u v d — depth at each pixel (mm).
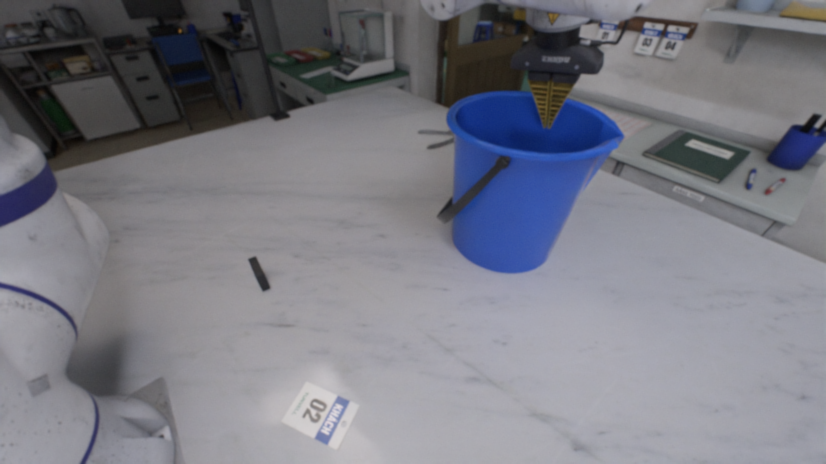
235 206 788
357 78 1849
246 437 406
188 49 2948
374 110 1271
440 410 430
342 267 630
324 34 2468
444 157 970
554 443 399
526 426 414
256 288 592
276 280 606
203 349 499
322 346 503
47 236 307
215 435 408
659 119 1109
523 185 471
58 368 287
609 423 415
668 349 493
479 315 544
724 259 638
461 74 2143
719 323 526
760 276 603
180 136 3159
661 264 629
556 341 506
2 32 2680
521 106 623
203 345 504
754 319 531
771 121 912
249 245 680
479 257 612
